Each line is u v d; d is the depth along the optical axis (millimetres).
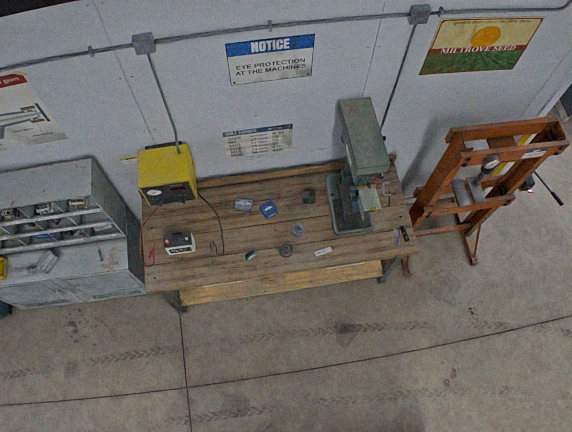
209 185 3145
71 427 3338
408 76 2470
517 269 3887
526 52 2392
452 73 2494
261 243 3014
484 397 3462
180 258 2968
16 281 2988
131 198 3256
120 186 3073
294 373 3543
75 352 3575
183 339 3638
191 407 3429
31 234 2832
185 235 2865
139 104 2332
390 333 3671
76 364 3537
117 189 3104
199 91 2324
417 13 1979
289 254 2952
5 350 3560
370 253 2992
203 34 1939
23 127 2307
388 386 3504
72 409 3394
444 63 2398
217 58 2126
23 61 1895
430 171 3628
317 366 3566
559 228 4045
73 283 3158
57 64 1960
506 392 3474
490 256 3935
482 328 3684
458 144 2511
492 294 3799
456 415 3410
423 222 4058
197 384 3500
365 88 2517
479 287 3823
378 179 2449
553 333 3659
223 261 2963
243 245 3008
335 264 2962
